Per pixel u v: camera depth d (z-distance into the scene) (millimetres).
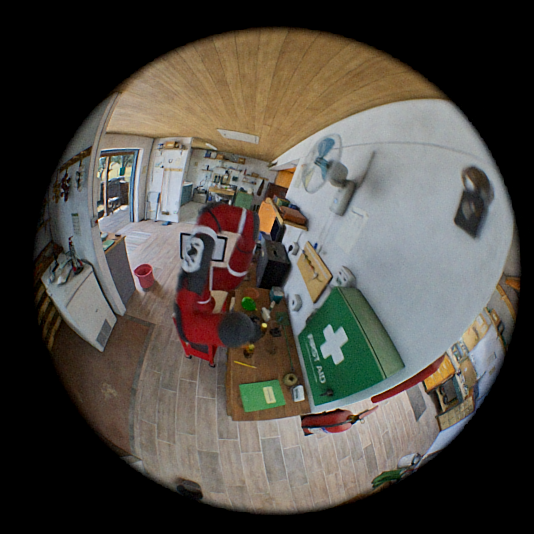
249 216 516
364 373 278
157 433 421
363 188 551
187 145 2389
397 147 326
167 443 384
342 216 694
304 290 955
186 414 755
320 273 787
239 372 647
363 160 538
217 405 962
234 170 5435
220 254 783
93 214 510
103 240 895
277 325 991
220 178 5527
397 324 334
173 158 2492
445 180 176
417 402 1095
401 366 256
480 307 90
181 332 288
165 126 1251
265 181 5941
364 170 538
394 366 254
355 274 561
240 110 939
